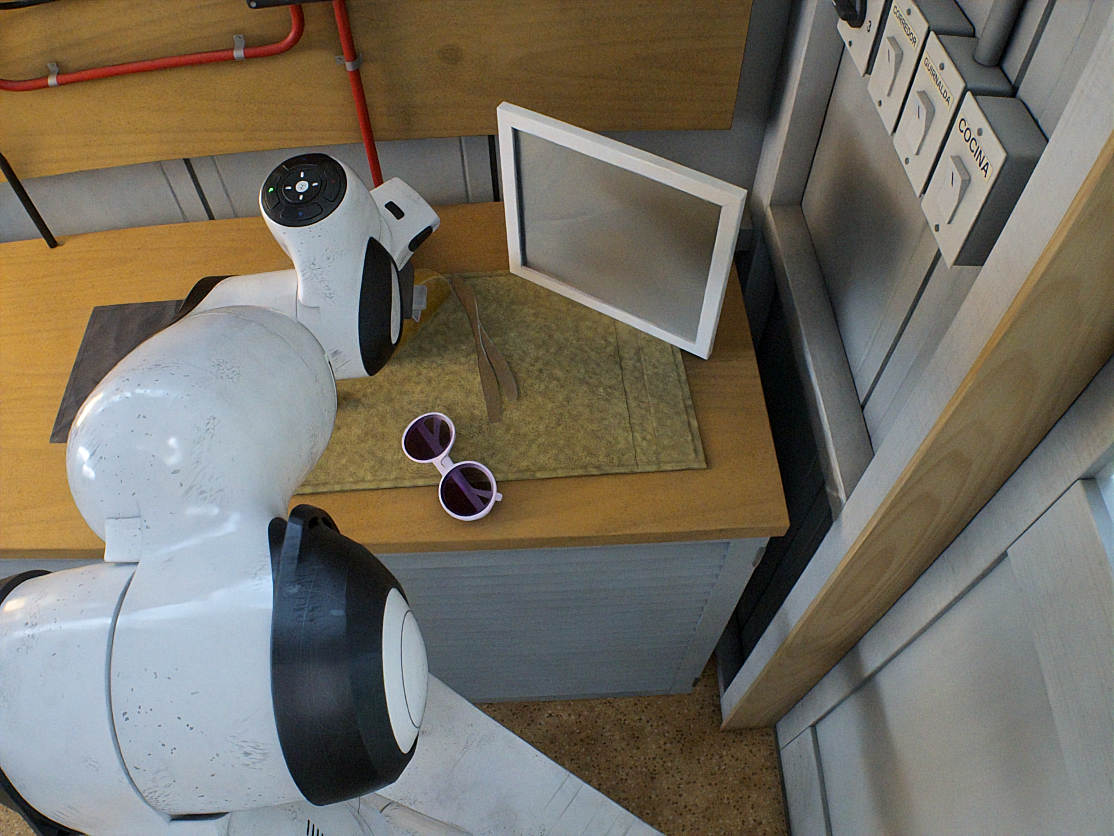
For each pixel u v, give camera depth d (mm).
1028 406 618
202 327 378
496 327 1015
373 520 878
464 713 958
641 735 1594
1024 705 714
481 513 864
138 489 315
